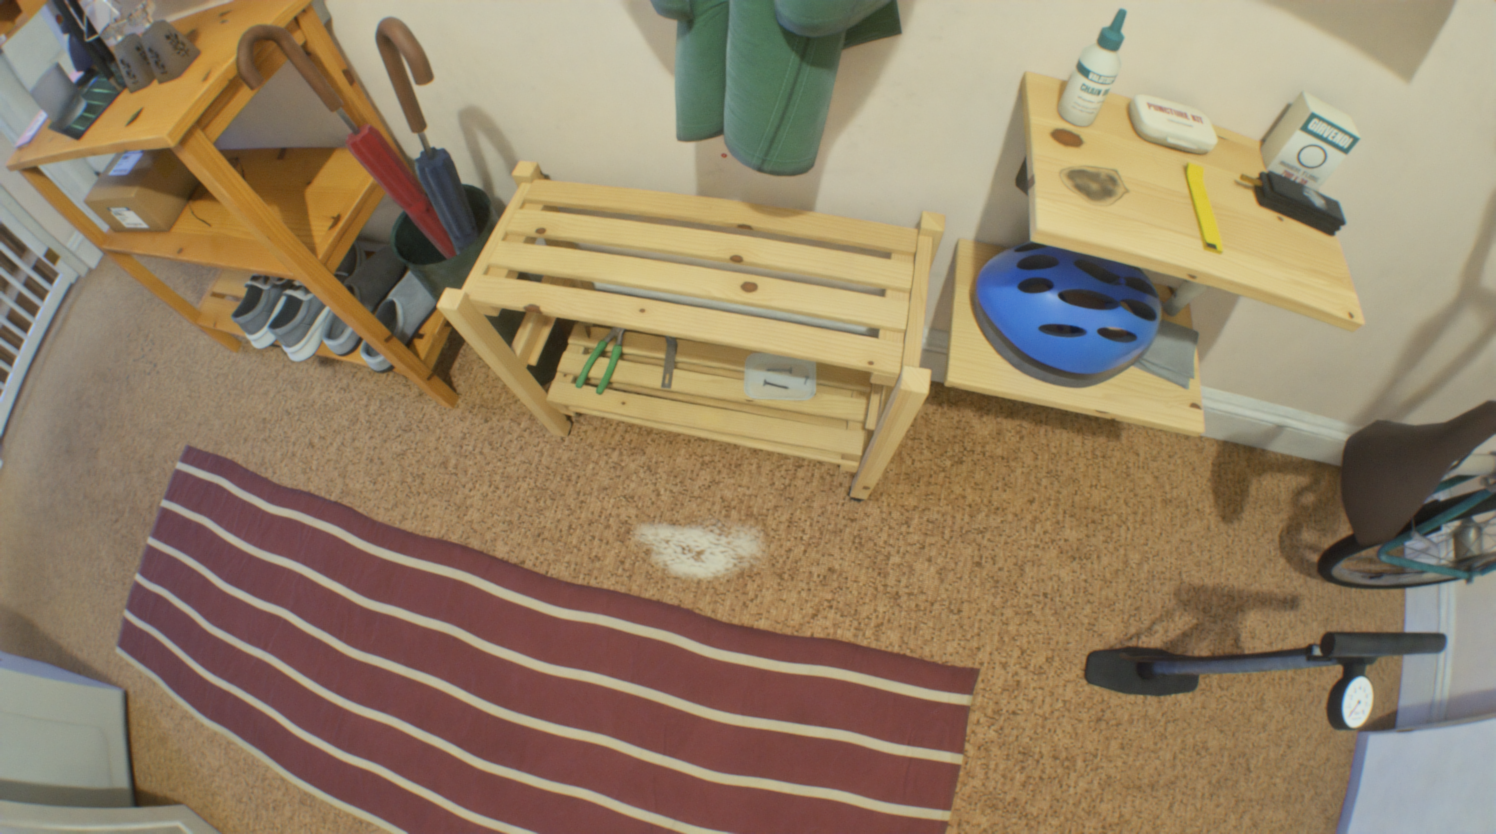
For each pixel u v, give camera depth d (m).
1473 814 0.307
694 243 0.787
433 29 0.683
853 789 0.908
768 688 0.993
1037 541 1.086
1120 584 1.037
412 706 0.981
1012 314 0.702
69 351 1.408
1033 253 0.688
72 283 1.556
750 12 0.437
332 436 1.234
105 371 1.357
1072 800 0.869
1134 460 1.144
